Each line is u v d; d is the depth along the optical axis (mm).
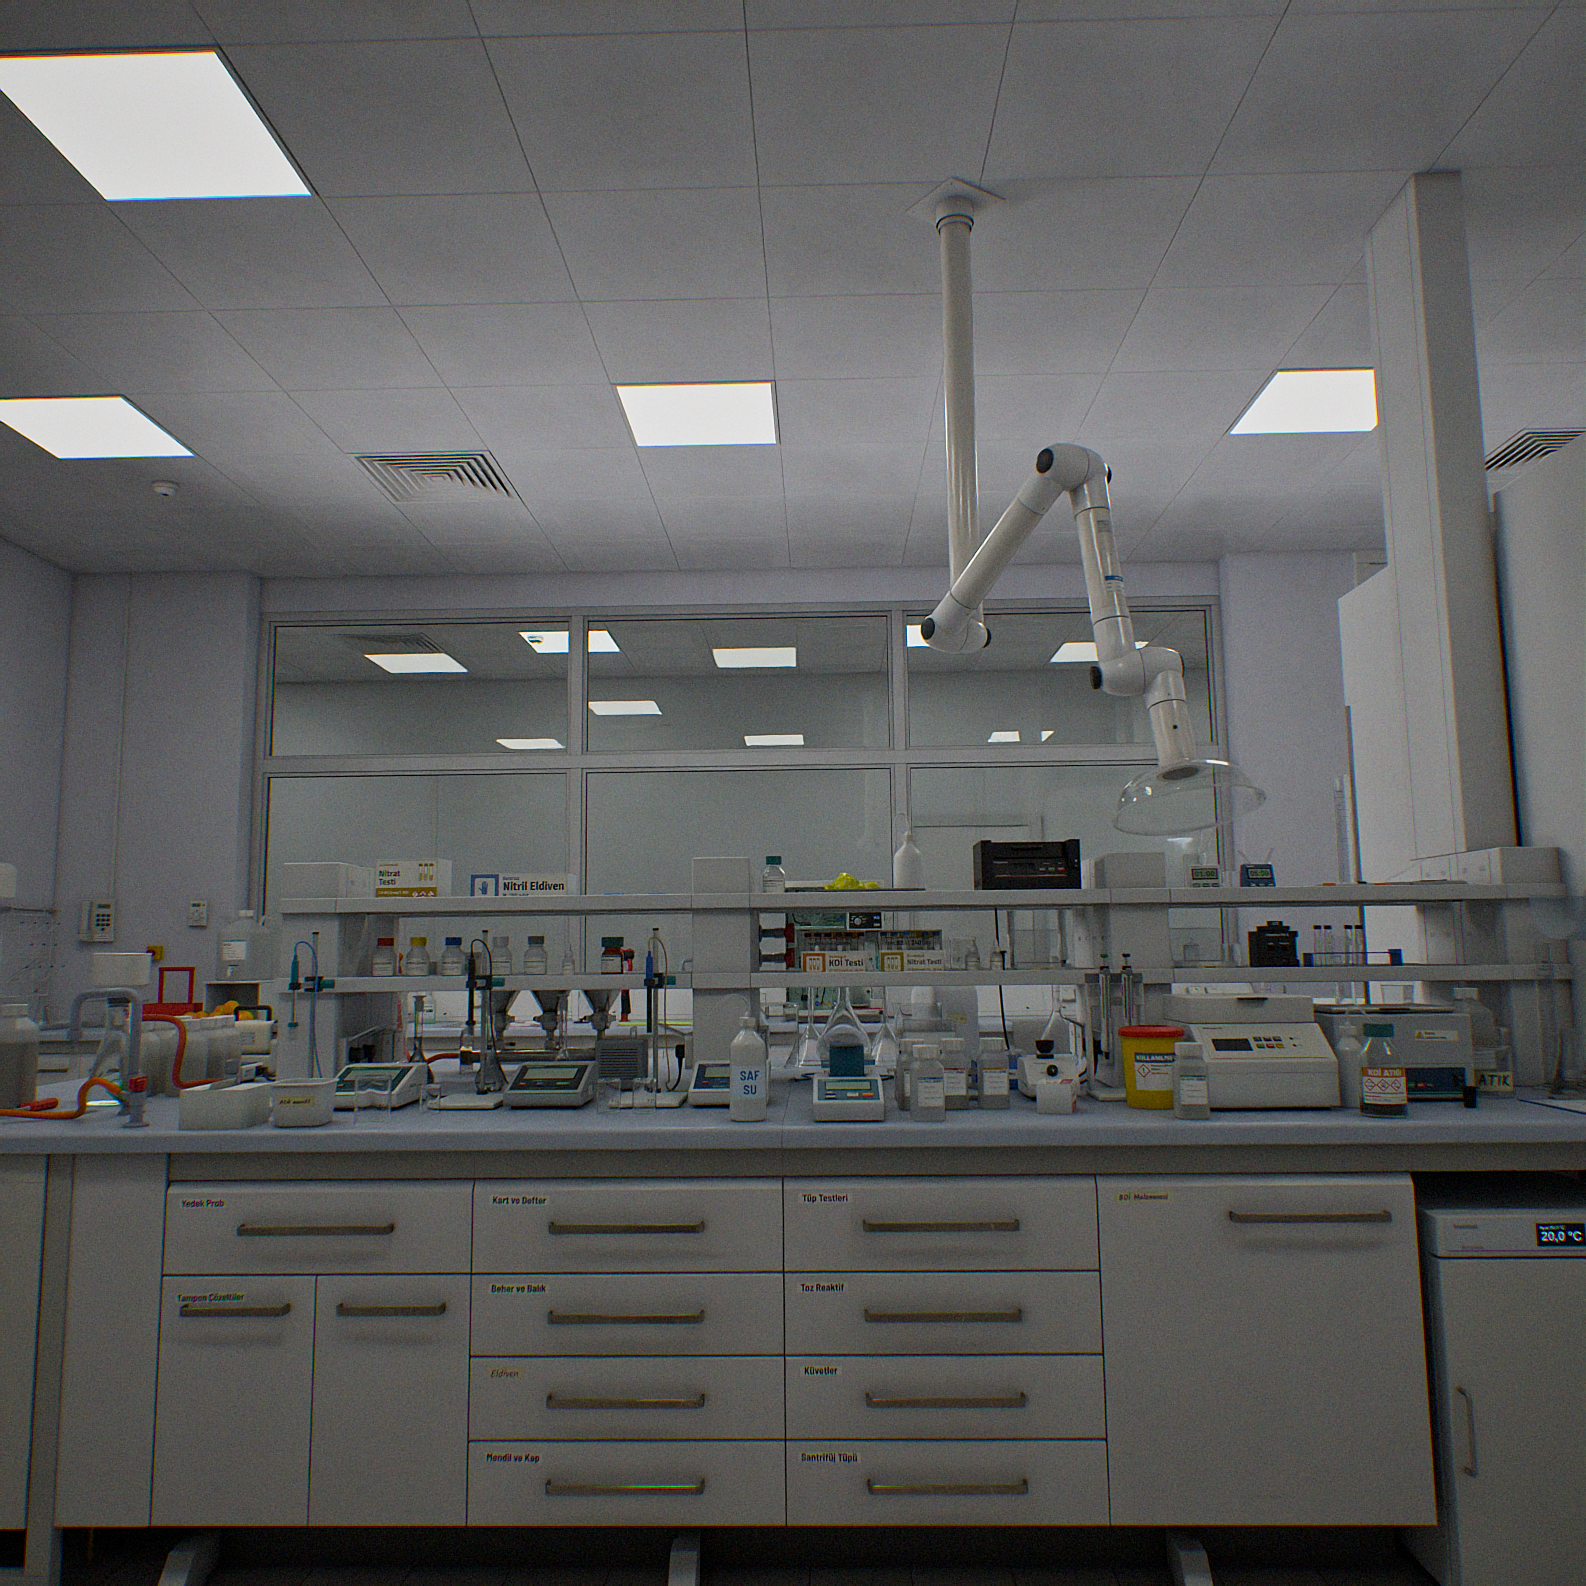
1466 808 3258
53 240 3727
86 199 3528
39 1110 2864
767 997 6530
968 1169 2488
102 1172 2521
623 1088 3131
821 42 2950
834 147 3338
